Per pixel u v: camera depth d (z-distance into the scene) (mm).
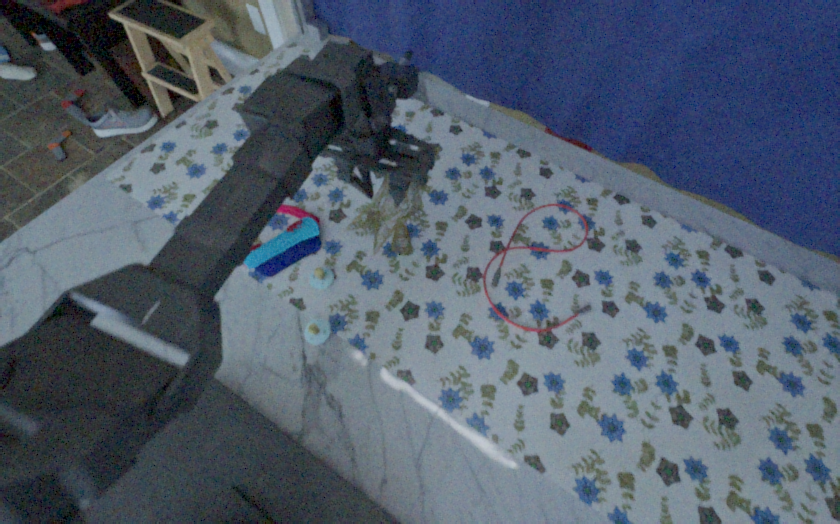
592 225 744
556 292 673
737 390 602
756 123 634
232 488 491
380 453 547
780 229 739
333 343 621
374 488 527
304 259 689
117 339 219
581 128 827
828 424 583
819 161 631
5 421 172
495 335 633
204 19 1606
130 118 1892
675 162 765
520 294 669
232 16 1800
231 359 603
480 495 527
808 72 550
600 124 797
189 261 241
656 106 699
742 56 594
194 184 761
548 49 750
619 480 538
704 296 679
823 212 674
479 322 643
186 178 767
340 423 564
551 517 517
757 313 666
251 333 624
